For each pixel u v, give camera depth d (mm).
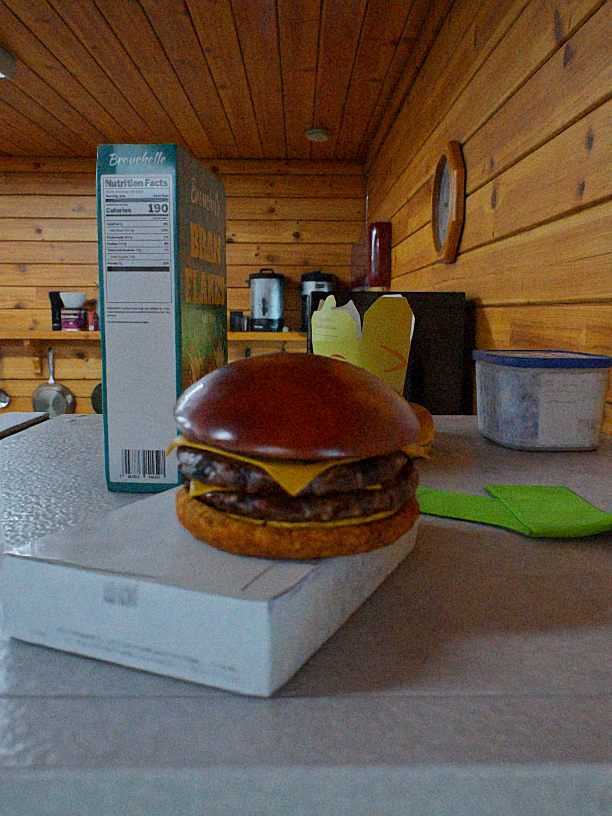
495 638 300
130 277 518
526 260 1262
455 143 1780
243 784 213
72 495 530
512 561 394
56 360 4284
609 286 924
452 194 1728
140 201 510
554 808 216
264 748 223
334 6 2089
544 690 259
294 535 278
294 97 2971
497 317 1445
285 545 277
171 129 3501
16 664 276
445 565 387
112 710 244
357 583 324
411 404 699
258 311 4094
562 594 348
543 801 216
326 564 290
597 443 716
